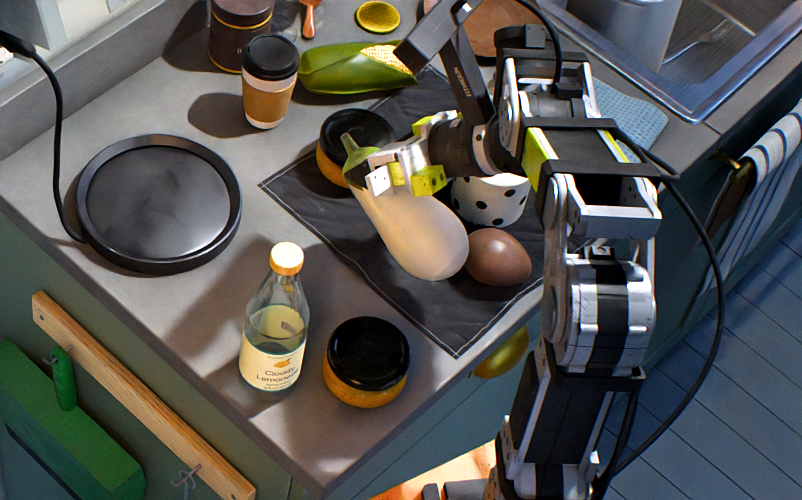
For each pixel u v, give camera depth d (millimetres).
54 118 1845
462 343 1669
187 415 1749
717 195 2172
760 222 2136
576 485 1348
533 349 1930
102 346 1818
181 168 1795
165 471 1887
